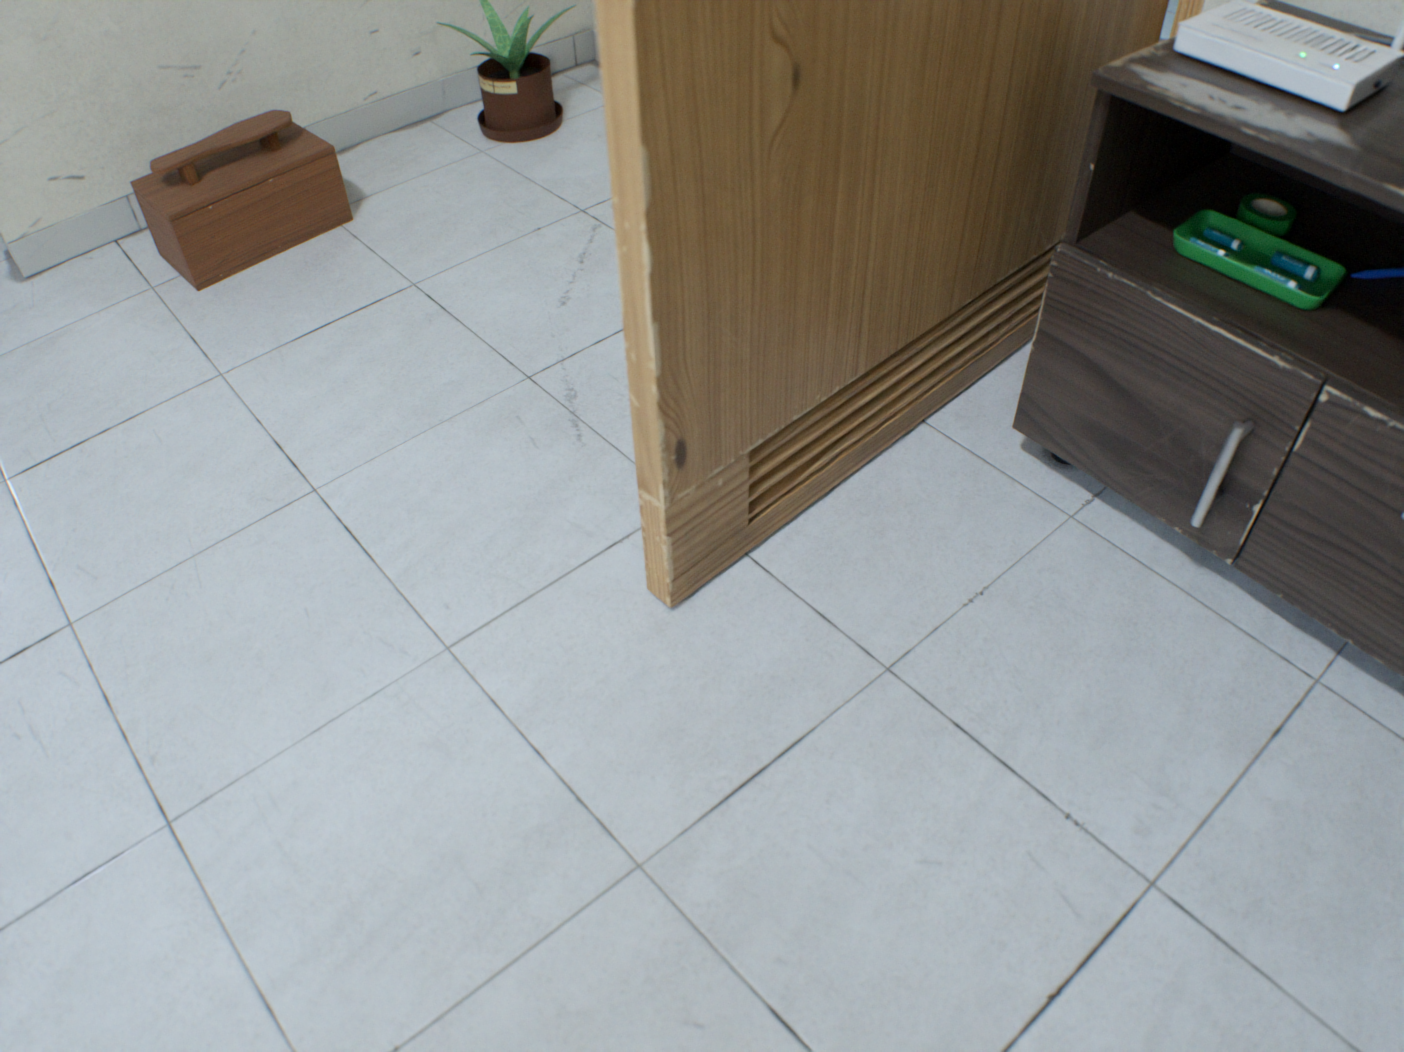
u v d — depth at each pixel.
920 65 0.909
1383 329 0.943
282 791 0.964
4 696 1.042
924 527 1.194
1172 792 0.945
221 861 0.912
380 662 1.072
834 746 0.993
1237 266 0.986
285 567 1.169
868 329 1.094
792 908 0.879
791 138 0.838
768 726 1.011
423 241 1.671
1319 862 0.887
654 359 0.866
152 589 1.148
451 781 0.972
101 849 0.918
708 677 1.053
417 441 1.318
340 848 0.922
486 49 1.854
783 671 1.057
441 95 2.009
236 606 1.128
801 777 0.970
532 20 2.057
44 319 1.557
